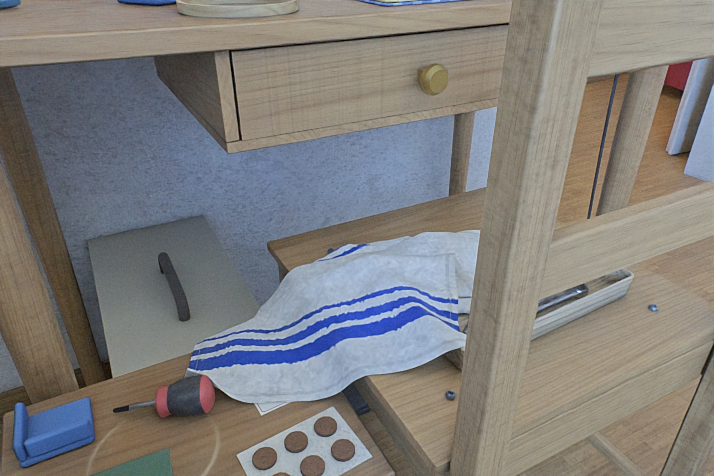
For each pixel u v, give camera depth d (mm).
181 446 488
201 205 1061
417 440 444
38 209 852
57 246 894
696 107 2173
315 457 471
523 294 314
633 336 559
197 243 955
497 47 614
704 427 609
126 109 920
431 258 620
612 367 519
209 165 1033
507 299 311
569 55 246
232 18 479
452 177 1271
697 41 298
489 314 325
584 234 333
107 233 997
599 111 2824
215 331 743
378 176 1238
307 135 547
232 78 495
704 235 404
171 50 442
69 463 475
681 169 2132
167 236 977
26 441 462
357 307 572
